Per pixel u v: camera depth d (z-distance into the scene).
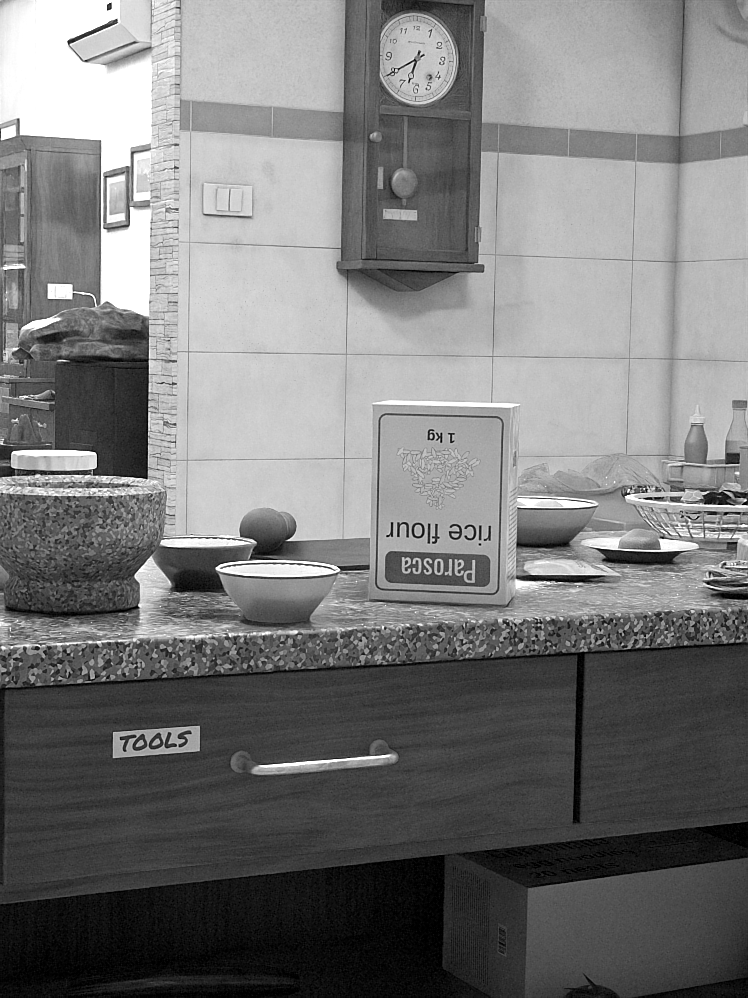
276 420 4.562
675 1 4.940
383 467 1.661
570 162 4.845
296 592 1.520
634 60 4.903
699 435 4.001
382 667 1.564
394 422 1.656
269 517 1.958
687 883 2.004
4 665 1.402
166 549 1.708
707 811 1.739
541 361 4.858
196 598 1.667
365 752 1.564
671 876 1.993
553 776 1.643
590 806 1.662
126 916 2.053
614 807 1.673
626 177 4.919
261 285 4.517
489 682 1.608
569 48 4.819
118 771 1.475
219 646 1.473
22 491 1.536
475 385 4.783
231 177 4.462
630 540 2.025
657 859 2.024
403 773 1.581
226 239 4.470
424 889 2.206
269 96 4.489
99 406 4.755
